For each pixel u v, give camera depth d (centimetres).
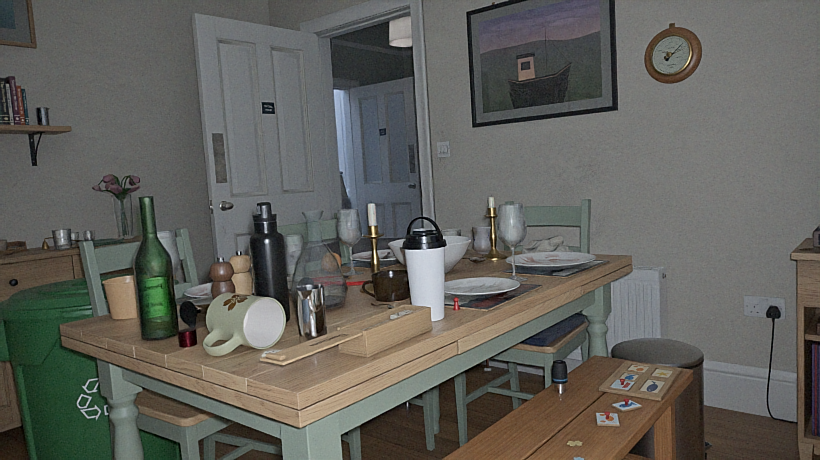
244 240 346.5
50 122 306.8
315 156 384.1
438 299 123.3
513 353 210.0
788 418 235.2
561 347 205.3
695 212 250.5
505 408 264.6
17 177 295.6
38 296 197.8
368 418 109.4
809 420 210.3
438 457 222.8
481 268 186.6
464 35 313.1
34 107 301.1
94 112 323.5
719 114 240.5
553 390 161.9
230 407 113.2
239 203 342.7
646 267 260.9
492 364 322.9
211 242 379.3
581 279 163.1
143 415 169.8
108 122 329.3
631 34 258.9
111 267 184.9
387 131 598.7
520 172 301.1
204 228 375.4
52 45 307.2
